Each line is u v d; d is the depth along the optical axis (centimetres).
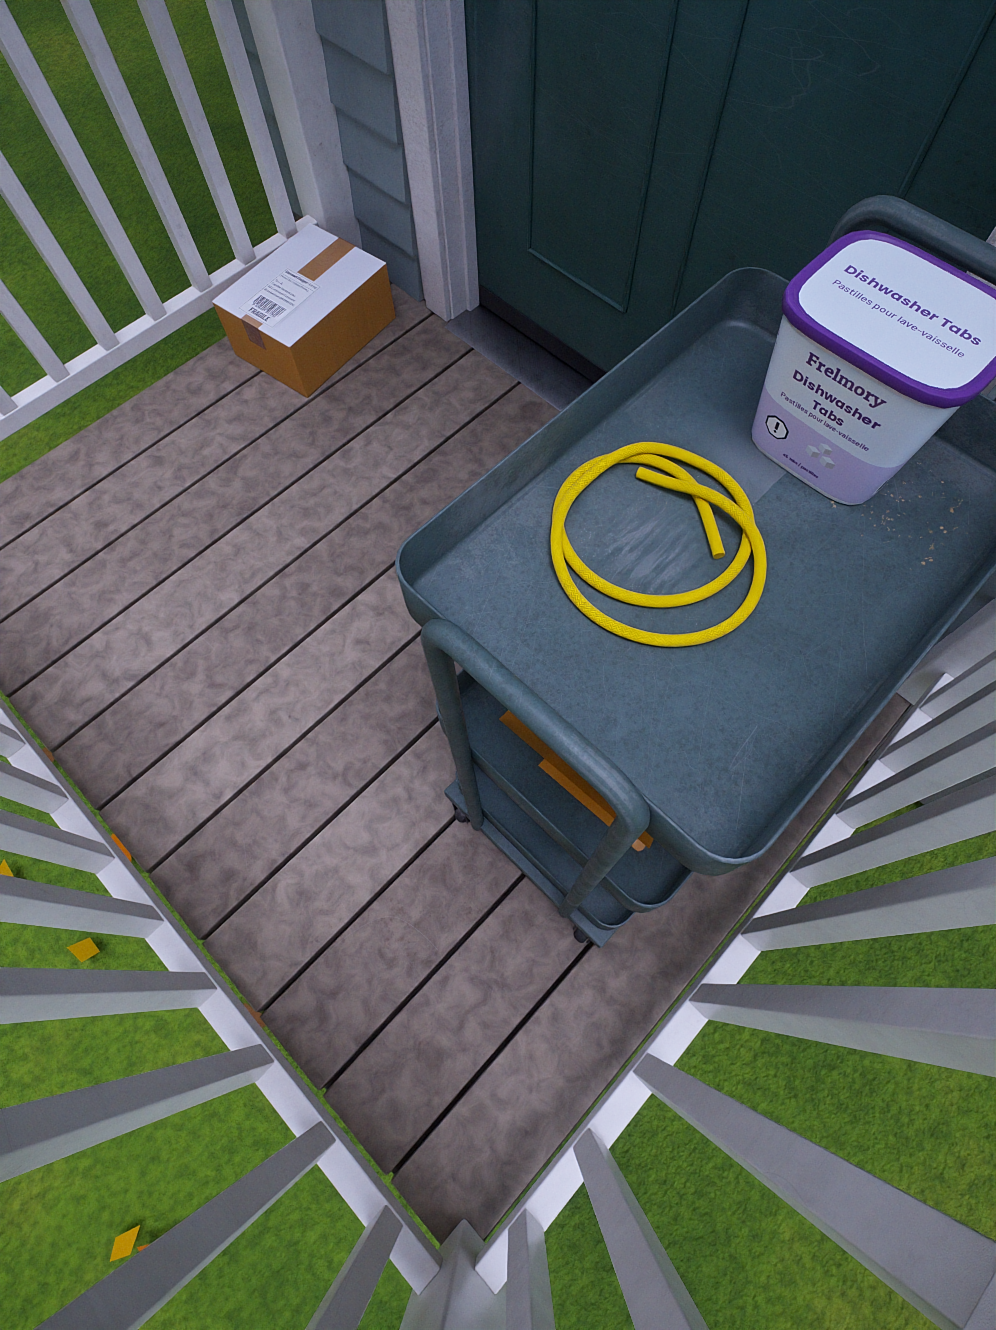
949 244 52.2
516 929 111.7
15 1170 46.7
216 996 96.4
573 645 54.8
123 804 120.1
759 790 50.2
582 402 58.2
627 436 63.0
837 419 53.3
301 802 120.0
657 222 117.0
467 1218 96.9
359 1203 87.0
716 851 48.5
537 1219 86.3
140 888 102.1
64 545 141.0
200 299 151.3
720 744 51.6
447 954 111.9
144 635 132.9
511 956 110.2
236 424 153.1
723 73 94.3
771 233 104.4
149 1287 44.9
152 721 126.0
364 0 118.7
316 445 150.6
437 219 142.6
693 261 117.1
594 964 109.6
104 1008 72.3
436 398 155.6
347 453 149.7
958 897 50.9
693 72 97.0
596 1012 106.9
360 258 153.3
